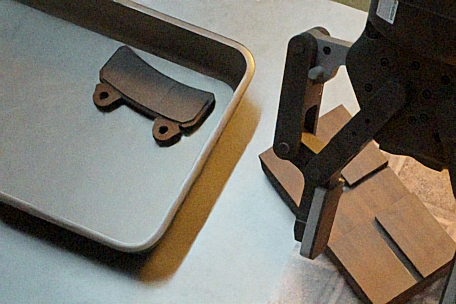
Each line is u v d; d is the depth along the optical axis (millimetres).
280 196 720
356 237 687
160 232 679
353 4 1791
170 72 752
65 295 697
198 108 734
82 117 740
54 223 682
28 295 698
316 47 547
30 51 759
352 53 539
